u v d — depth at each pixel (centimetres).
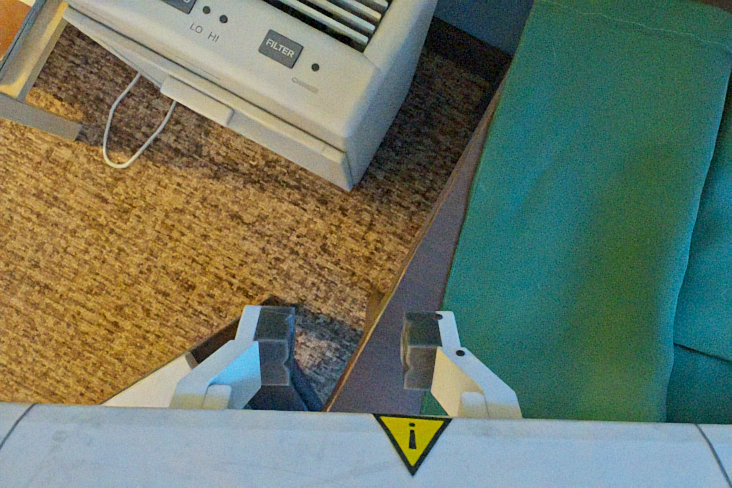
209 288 89.8
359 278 89.5
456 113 89.8
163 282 89.9
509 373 29.1
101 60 90.8
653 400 26.2
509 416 13.7
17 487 10.9
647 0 28.6
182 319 89.8
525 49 29.6
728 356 27.4
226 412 12.7
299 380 76.0
